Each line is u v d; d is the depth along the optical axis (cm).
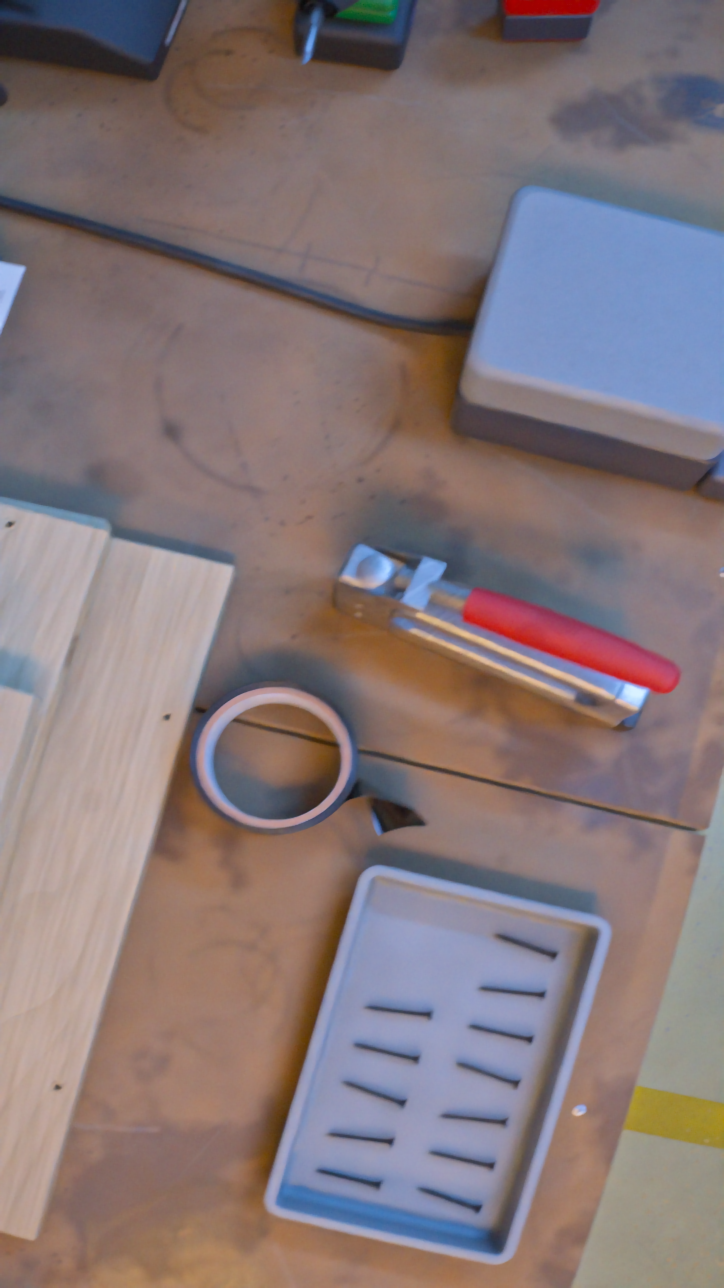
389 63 92.6
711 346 78.1
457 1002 84.8
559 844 86.5
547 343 78.1
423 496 89.7
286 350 91.1
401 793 87.0
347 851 86.4
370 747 87.4
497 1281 82.5
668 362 77.9
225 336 91.2
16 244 92.3
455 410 86.0
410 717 87.6
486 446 90.2
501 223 92.5
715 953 173.6
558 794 87.4
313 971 85.4
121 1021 84.9
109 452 90.1
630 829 86.6
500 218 92.5
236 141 93.4
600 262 78.8
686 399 77.6
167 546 89.2
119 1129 83.9
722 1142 170.0
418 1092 84.0
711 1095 171.0
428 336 91.2
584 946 85.1
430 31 94.7
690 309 78.4
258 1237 82.9
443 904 85.7
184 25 94.8
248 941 85.6
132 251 92.2
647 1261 167.9
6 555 82.4
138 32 90.5
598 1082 84.3
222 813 82.0
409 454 90.1
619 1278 167.5
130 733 85.3
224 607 88.0
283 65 94.3
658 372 77.9
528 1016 84.7
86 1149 83.7
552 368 77.9
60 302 91.6
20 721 76.6
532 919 85.5
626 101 93.9
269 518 89.5
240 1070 84.5
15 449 90.2
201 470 89.9
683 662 88.1
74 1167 83.6
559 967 85.1
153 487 89.8
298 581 88.9
